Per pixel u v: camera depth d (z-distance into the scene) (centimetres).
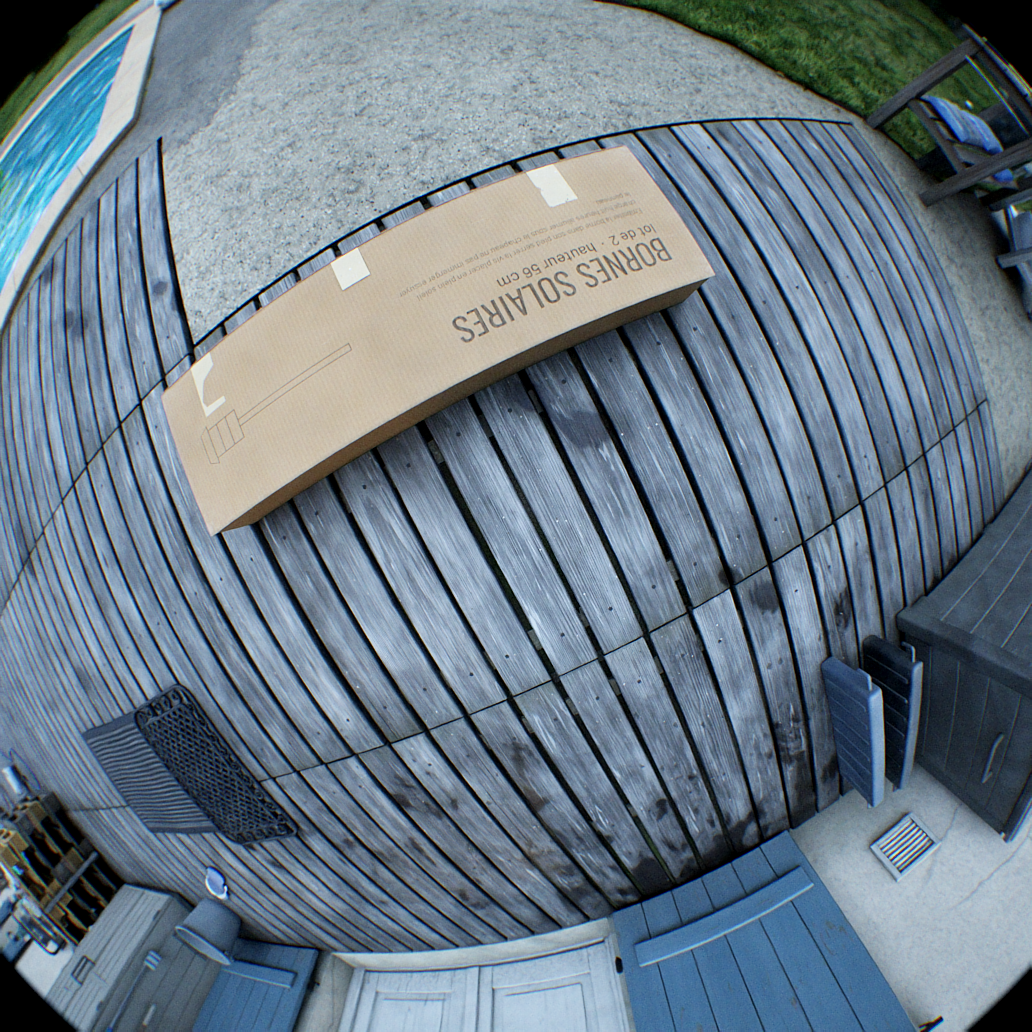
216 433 59.0
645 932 80.1
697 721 83.7
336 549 76.9
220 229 66.2
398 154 65.5
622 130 65.1
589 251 56.2
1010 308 68.1
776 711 84.2
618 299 57.4
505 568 77.8
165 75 48.6
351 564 77.3
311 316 56.8
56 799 93.6
